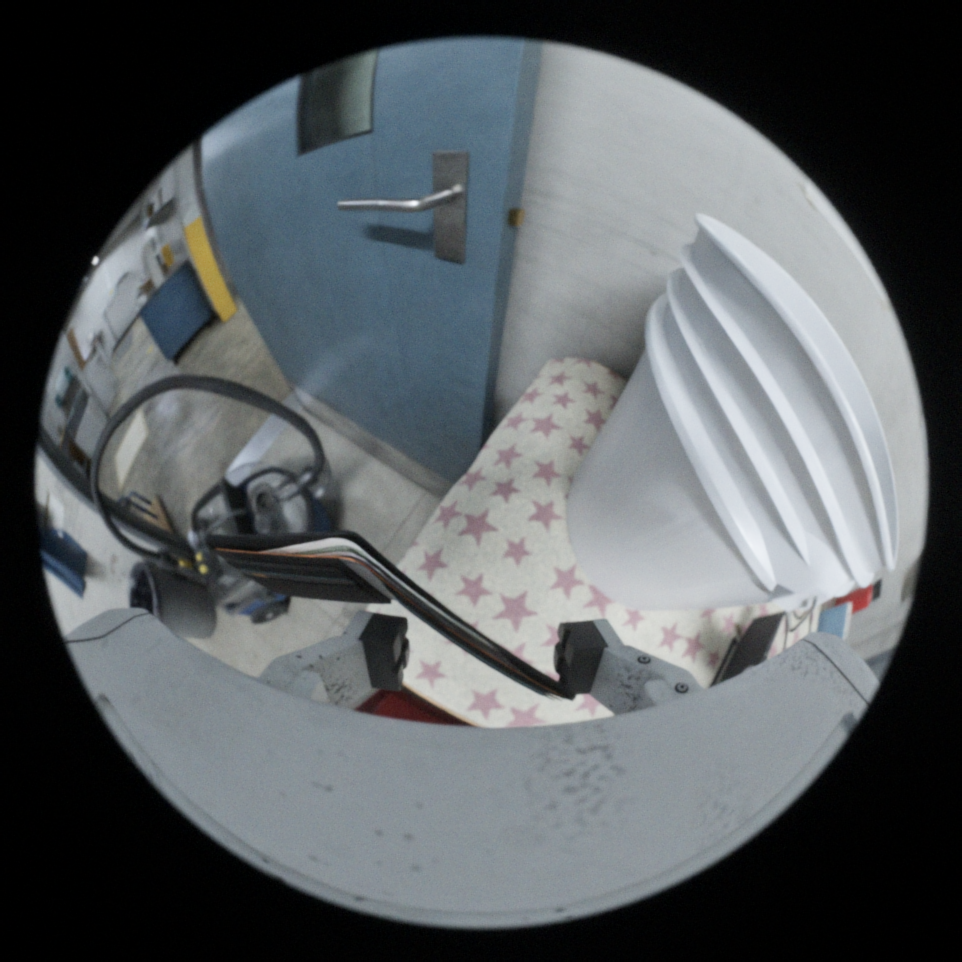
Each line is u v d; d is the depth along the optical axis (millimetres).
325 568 87
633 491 223
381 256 344
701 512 154
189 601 745
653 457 189
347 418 1034
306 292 501
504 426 502
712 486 129
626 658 63
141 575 583
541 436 456
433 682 319
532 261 437
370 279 396
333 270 409
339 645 64
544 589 372
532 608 362
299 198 268
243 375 1394
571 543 389
